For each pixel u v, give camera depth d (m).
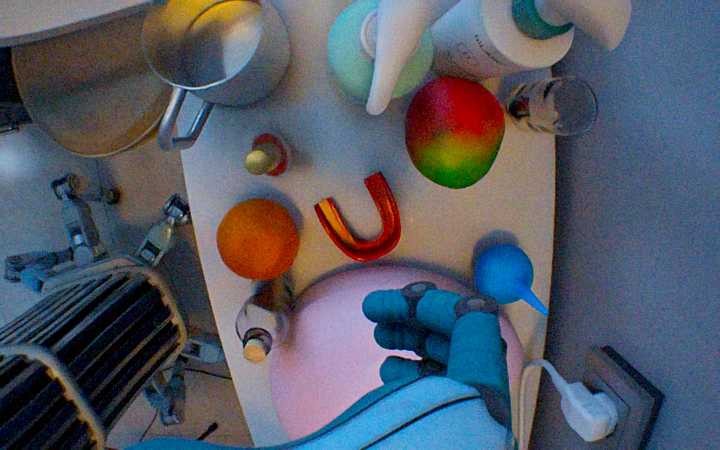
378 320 0.129
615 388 0.253
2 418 0.400
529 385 0.405
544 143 0.331
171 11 0.206
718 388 0.178
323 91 0.302
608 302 0.296
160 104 0.553
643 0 0.199
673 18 0.180
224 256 0.283
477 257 0.354
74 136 0.538
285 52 0.258
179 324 0.832
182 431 1.269
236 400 1.247
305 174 0.318
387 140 0.318
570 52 0.298
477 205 0.341
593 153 0.297
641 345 0.252
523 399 0.402
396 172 0.326
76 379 0.517
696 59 0.172
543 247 0.359
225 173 0.311
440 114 0.253
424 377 0.071
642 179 0.240
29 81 0.500
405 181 0.328
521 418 0.410
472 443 0.062
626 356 0.271
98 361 0.599
